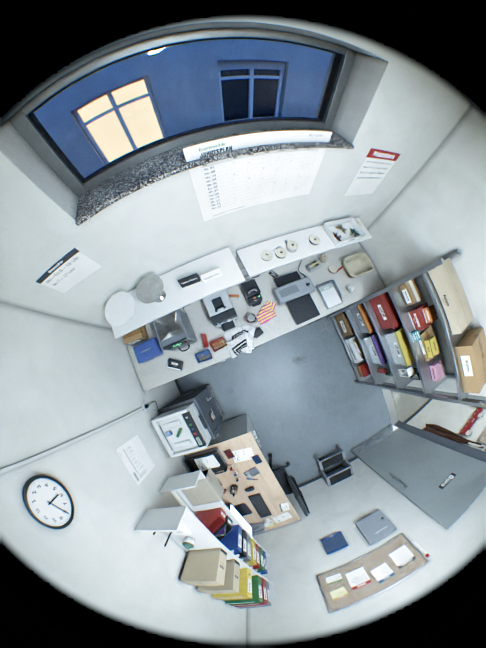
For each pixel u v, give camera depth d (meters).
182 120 1.696
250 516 1.541
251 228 1.029
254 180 0.660
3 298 0.428
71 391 0.788
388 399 2.438
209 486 1.177
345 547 0.847
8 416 0.324
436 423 1.792
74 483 0.467
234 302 1.700
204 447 1.374
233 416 2.423
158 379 1.607
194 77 0.877
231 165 0.543
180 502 1.093
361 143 0.494
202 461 1.586
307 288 1.617
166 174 0.461
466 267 0.737
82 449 0.653
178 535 0.719
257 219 0.960
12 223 0.240
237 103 1.678
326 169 0.674
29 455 0.333
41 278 0.544
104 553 0.267
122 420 1.115
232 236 1.040
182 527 0.706
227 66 0.776
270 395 2.462
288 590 0.493
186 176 0.524
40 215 0.314
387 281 1.671
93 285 0.841
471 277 0.723
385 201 1.086
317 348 2.546
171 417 1.448
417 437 1.705
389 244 1.412
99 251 0.657
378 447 2.030
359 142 0.488
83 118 0.800
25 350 0.551
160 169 0.459
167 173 0.459
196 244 0.976
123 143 1.724
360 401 2.442
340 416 2.416
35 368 0.587
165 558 0.507
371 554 0.599
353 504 1.422
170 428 1.434
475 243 0.578
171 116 1.537
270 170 0.622
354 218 1.269
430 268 0.825
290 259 1.207
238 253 1.210
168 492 1.065
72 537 0.217
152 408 1.590
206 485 1.178
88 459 0.650
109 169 0.430
